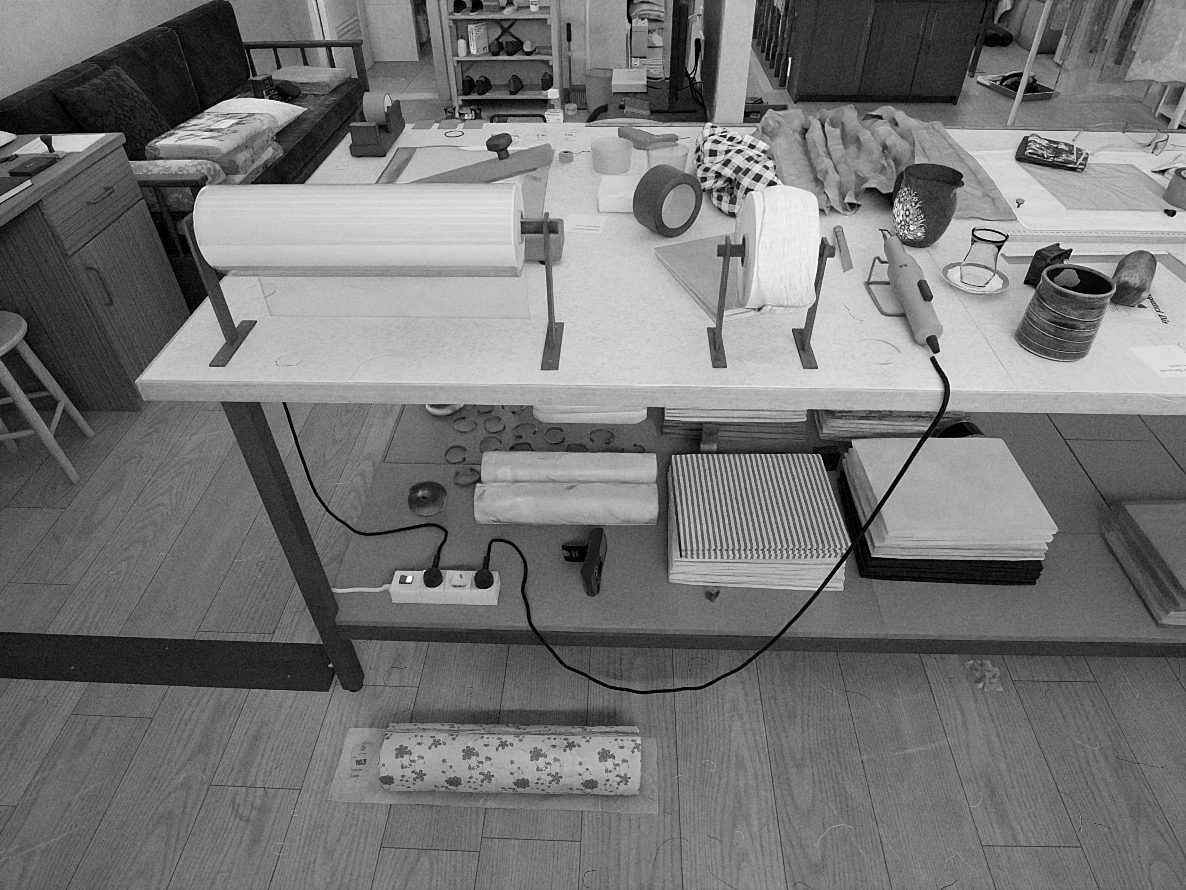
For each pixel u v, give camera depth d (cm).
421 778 141.9
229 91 367.1
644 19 576.9
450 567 159.4
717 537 149.0
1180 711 159.0
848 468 168.7
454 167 153.7
